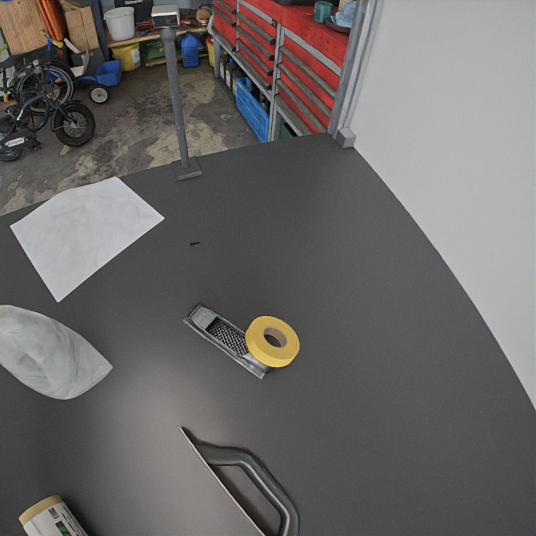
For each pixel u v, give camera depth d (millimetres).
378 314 532
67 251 564
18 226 589
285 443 414
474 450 405
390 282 569
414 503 365
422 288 565
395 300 549
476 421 431
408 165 623
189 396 443
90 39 2210
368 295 552
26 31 1828
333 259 589
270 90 1608
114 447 392
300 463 399
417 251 612
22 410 401
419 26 453
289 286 553
